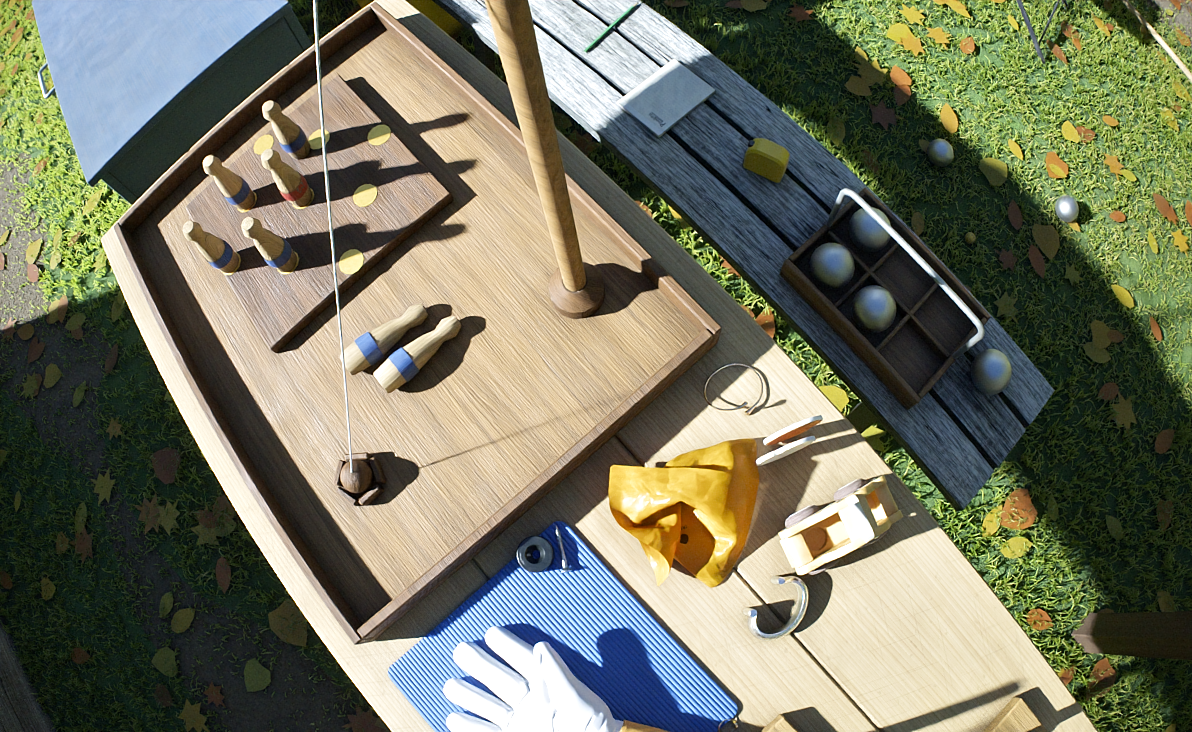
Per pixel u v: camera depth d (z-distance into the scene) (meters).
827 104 1.687
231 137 0.914
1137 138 1.604
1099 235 1.559
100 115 1.150
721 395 0.776
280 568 0.767
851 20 1.789
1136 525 1.354
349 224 0.834
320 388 0.801
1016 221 1.572
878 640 0.690
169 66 1.157
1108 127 1.644
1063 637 1.313
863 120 1.699
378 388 0.794
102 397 1.692
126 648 1.501
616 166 1.679
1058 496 1.380
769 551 0.728
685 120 1.229
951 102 1.697
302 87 0.926
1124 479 1.376
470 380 0.787
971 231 1.589
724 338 0.793
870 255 1.121
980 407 1.049
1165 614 0.988
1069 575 1.336
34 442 1.682
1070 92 1.685
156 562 1.555
